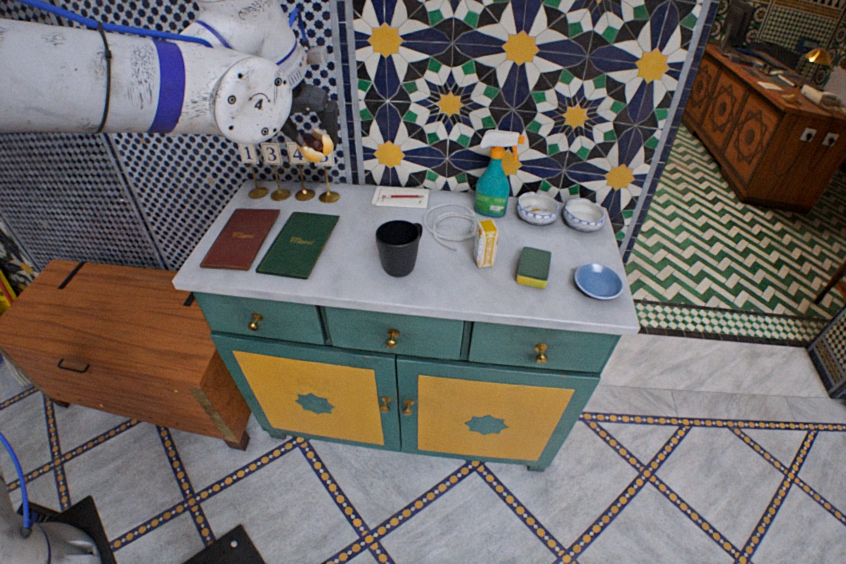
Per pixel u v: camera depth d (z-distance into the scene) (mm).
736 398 1672
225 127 438
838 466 1419
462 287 932
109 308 1371
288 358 1121
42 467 1410
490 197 1064
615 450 1537
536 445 1293
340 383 1167
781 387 1700
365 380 1139
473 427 1246
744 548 1243
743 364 1796
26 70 278
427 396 1156
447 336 971
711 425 1589
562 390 1064
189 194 1301
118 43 336
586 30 840
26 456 1434
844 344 1600
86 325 1315
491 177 1033
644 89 909
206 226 1391
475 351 997
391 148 1118
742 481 1414
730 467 1457
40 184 1334
